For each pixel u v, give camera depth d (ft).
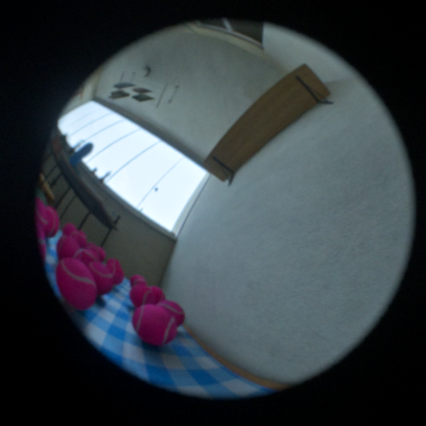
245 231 1.008
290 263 0.504
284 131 1.494
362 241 0.231
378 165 0.198
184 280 1.439
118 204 2.968
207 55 1.982
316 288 0.313
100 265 0.356
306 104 1.069
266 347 0.248
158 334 0.210
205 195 3.981
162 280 2.601
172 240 3.791
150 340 0.176
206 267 1.180
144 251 3.026
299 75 0.696
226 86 3.409
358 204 0.305
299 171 0.809
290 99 1.116
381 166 0.177
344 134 0.463
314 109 0.985
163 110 4.593
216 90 3.632
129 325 0.231
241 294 0.618
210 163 2.476
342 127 0.486
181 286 1.399
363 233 0.239
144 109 4.423
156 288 0.822
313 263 0.399
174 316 0.453
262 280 0.576
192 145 6.275
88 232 1.870
